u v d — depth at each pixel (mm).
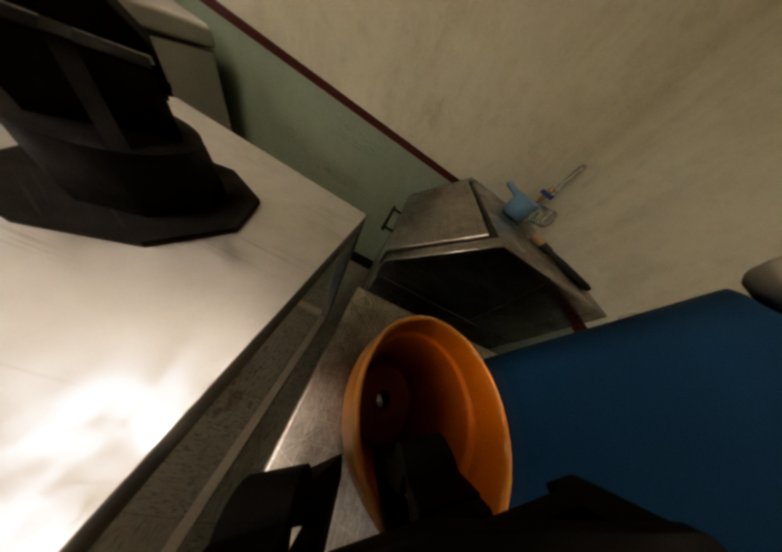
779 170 303
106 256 168
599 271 467
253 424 564
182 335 161
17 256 143
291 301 235
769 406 76
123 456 116
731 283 294
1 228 147
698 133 419
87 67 138
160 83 163
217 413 624
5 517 92
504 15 493
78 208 172
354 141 793
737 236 310
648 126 527
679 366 98
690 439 87
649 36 470
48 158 146
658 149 477
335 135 792
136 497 475
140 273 172
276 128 823
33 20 124
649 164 479
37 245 151
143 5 453
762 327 83
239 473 574
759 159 326
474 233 383
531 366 168
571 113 597
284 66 664
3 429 104
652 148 491
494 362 210
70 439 111
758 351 82
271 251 253
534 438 143
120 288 160
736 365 85
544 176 738
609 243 476
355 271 1326
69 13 120
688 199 383
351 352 232
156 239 188
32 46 123
